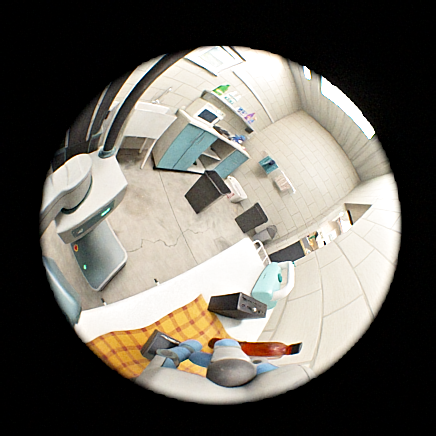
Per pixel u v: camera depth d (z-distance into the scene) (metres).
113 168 0.233
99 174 0.185
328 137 1.228
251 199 2.808
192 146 1.401
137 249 0.932
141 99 0.480
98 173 0.182
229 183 2.528
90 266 0.360
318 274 0.532
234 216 2.459
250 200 2.826
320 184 1.809
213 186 1.437
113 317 0.089
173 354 0.051
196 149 1.498
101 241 0.511
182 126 1.042
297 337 0.209
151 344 0.095
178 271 1.143
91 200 0.157
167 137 1.218
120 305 0.121
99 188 0.184
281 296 0.322
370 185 0.439
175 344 0.138
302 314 0.330
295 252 2.203
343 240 0.566
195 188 1.570
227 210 2.376
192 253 1.378
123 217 0.933
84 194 0.128
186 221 1.537
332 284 0.343
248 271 0.440
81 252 0.325
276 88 0.735
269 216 2.638
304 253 2.076
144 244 1.010
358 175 0.962
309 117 1.293
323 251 0.728
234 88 0.846
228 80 0.631
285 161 2.164
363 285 0.113
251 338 0.269
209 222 1.844
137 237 0.982
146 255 0.976
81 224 0.126
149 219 1.165
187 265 1.254
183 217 1.531
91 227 0.179
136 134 0.743
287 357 0.126
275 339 0.274
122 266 0.628
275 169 2.345
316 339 0.124
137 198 1.137
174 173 1.780
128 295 0.650
